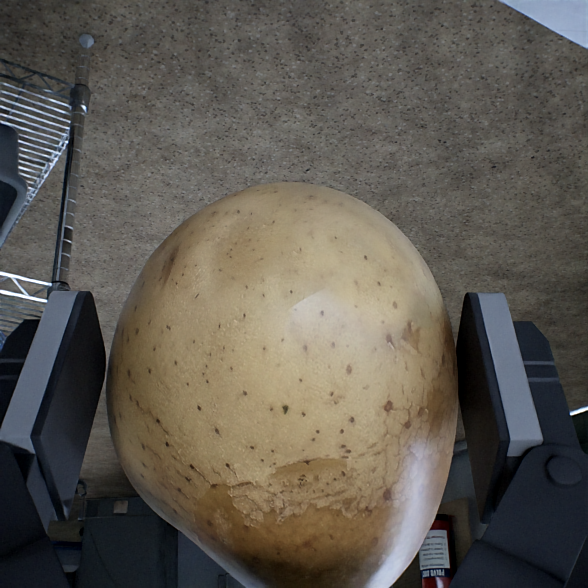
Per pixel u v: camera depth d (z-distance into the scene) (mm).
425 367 145
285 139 1846
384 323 139
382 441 144
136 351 155
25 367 139
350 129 1818
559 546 112
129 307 163
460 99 1734
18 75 1636
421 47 1591
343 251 140
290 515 146
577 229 2242
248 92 1698
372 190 2043
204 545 159
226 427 143
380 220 150
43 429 129
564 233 2260
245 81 1668
